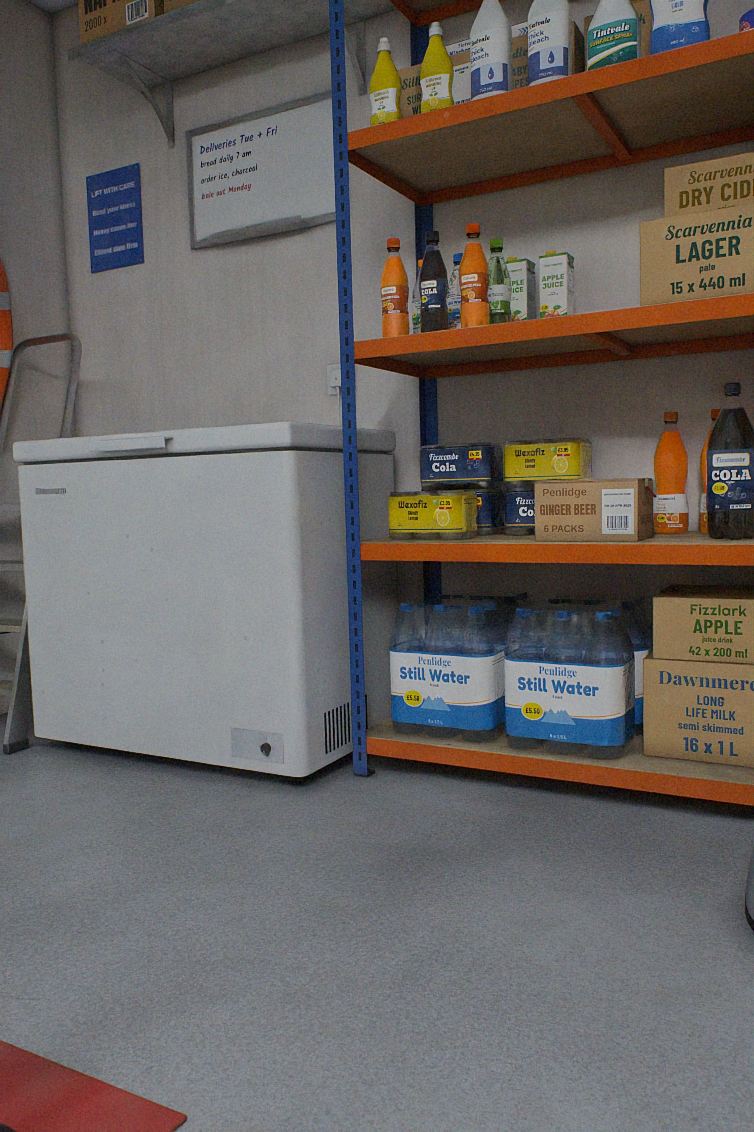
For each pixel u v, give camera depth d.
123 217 2.945
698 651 1.853
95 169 2.990
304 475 2.003
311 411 2.665
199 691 2.140
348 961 1.307
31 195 2.958
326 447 2.095
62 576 2.330
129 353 2.989
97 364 3.063
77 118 3.008
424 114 1.923
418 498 2.100
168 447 2.114
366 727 2.273
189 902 1.511
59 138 3.056
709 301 1.682
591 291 2.237
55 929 1.430
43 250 3.004
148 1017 1.182
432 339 1.961
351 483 2.089
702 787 1.767
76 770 2.263
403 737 2.118
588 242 2.230
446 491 2.072
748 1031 1.114
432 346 1.962
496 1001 1.195
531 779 2.090
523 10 2.257
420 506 2.099
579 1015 1.158
